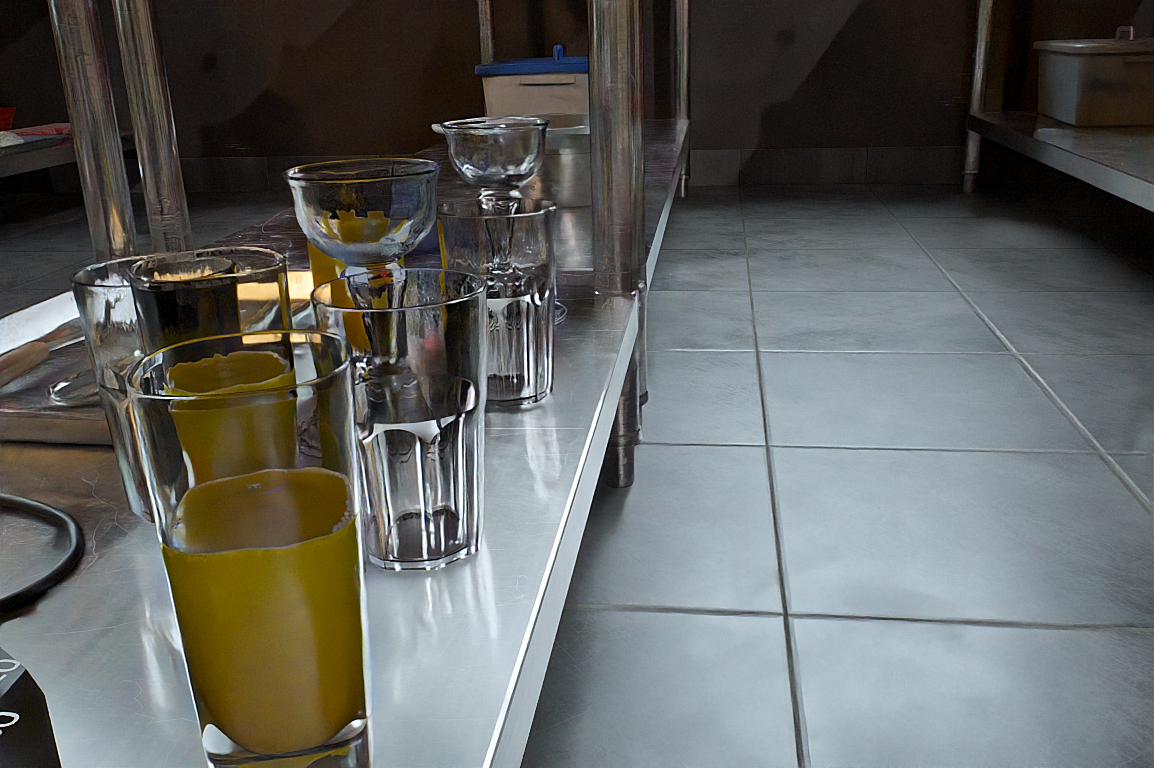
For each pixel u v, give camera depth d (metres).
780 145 2.866
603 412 0.703
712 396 1.288
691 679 0.737
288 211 1.483
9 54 3.061
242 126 3.042
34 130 2.619
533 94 2.079
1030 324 1.542
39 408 0.631
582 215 1.381
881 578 0.861
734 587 0.854
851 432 1.164
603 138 0.927
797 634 0.786
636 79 1.017
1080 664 0.740
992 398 1.252
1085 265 1.884
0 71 3.082
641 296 1.089
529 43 2.862
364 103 2.975
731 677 0.737
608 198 0.943
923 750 0.658
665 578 0.871
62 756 0.370
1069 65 2.253
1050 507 0.974
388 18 2.889
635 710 0.705
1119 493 0.998
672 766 0.651
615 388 0.784
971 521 0.952
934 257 1.982
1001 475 1.044
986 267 1.892
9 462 0.630
